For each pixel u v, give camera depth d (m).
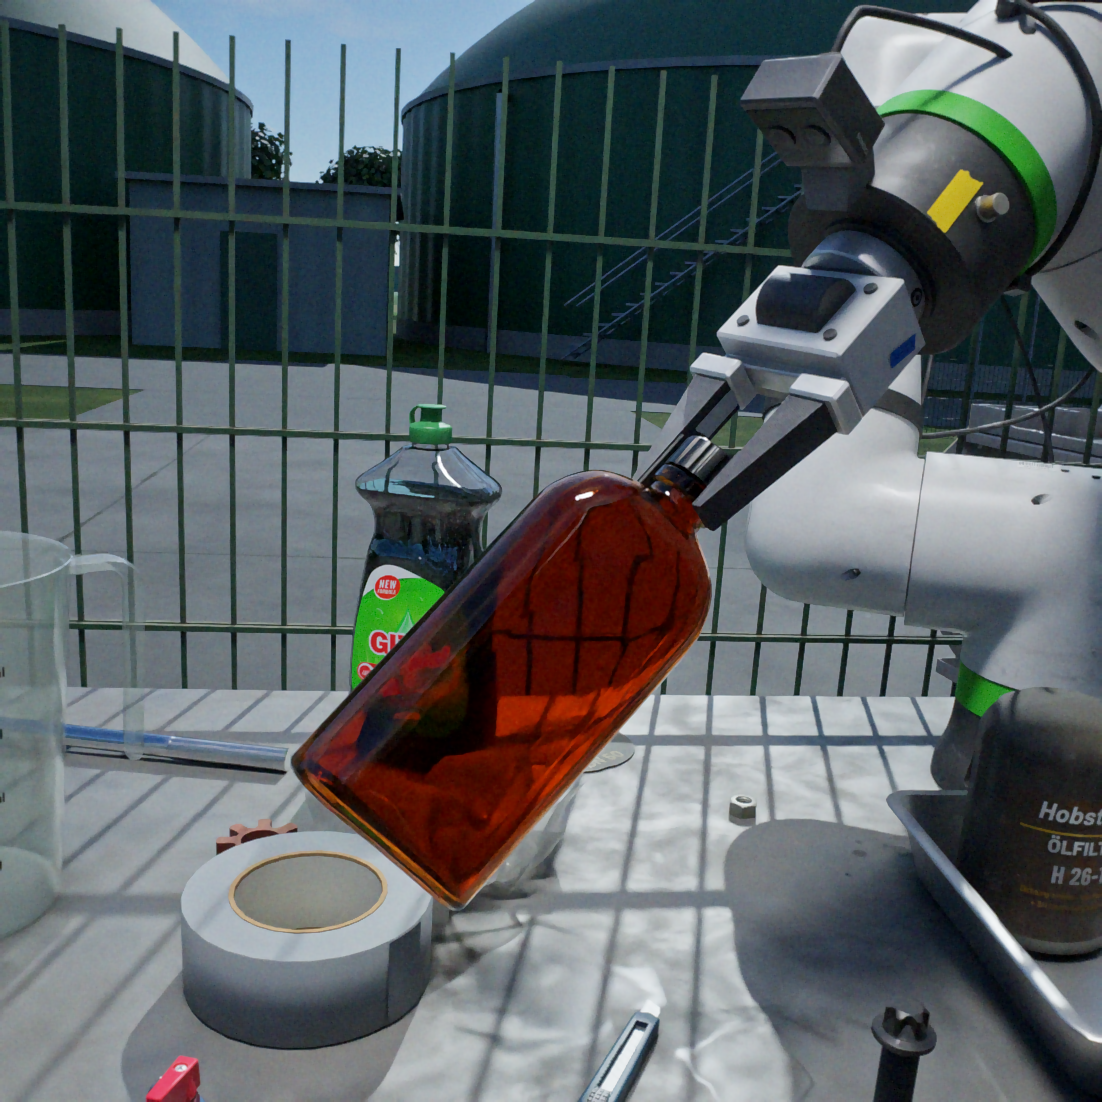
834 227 0.489
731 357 0.500
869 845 0.745
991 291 0.477
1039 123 0.470
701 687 3.582
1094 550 0.748
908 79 0.507
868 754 0.901
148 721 0.881
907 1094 0.456
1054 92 0.474
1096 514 0.753
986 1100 0.501
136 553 4.873
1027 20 0.491
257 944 0.511
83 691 0.936
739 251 1.069
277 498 6.308
